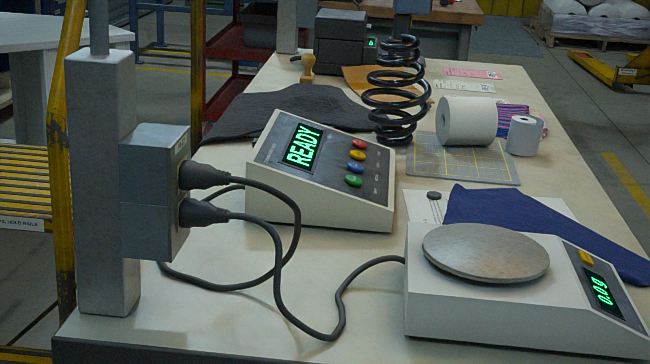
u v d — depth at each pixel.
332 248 0.960
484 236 0.851
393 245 0.979
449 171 1.240
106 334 0.753
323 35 1.772
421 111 1.323
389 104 1.283
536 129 1.325
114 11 6.890
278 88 1.673
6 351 1.420
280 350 0.746
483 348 0.771
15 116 3.187
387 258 0.879
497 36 7.530
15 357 1.407
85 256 0.759
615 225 1.084
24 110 3.175
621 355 0.757
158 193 0.719
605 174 4.100
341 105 1.535
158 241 0.736
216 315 0.798
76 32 0.959
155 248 0.739
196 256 0.918
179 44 6.499
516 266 0.788
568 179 1.249
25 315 2.479
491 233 0.860
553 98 5.569
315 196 0.992
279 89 1.666
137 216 0.729
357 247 0.967
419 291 0.755
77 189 0.735
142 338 0.750
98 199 0.737
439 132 1.371
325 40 1.776
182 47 6.396
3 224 1.376
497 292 0.763
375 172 1.098
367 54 1.779
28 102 3.138
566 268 0.822
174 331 0.765
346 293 0.857
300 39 4.440
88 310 0.781
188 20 7.574
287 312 0.742
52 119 0.933
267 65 1.871
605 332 0.750
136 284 0.804
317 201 0.994
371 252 0.957
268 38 4.123
